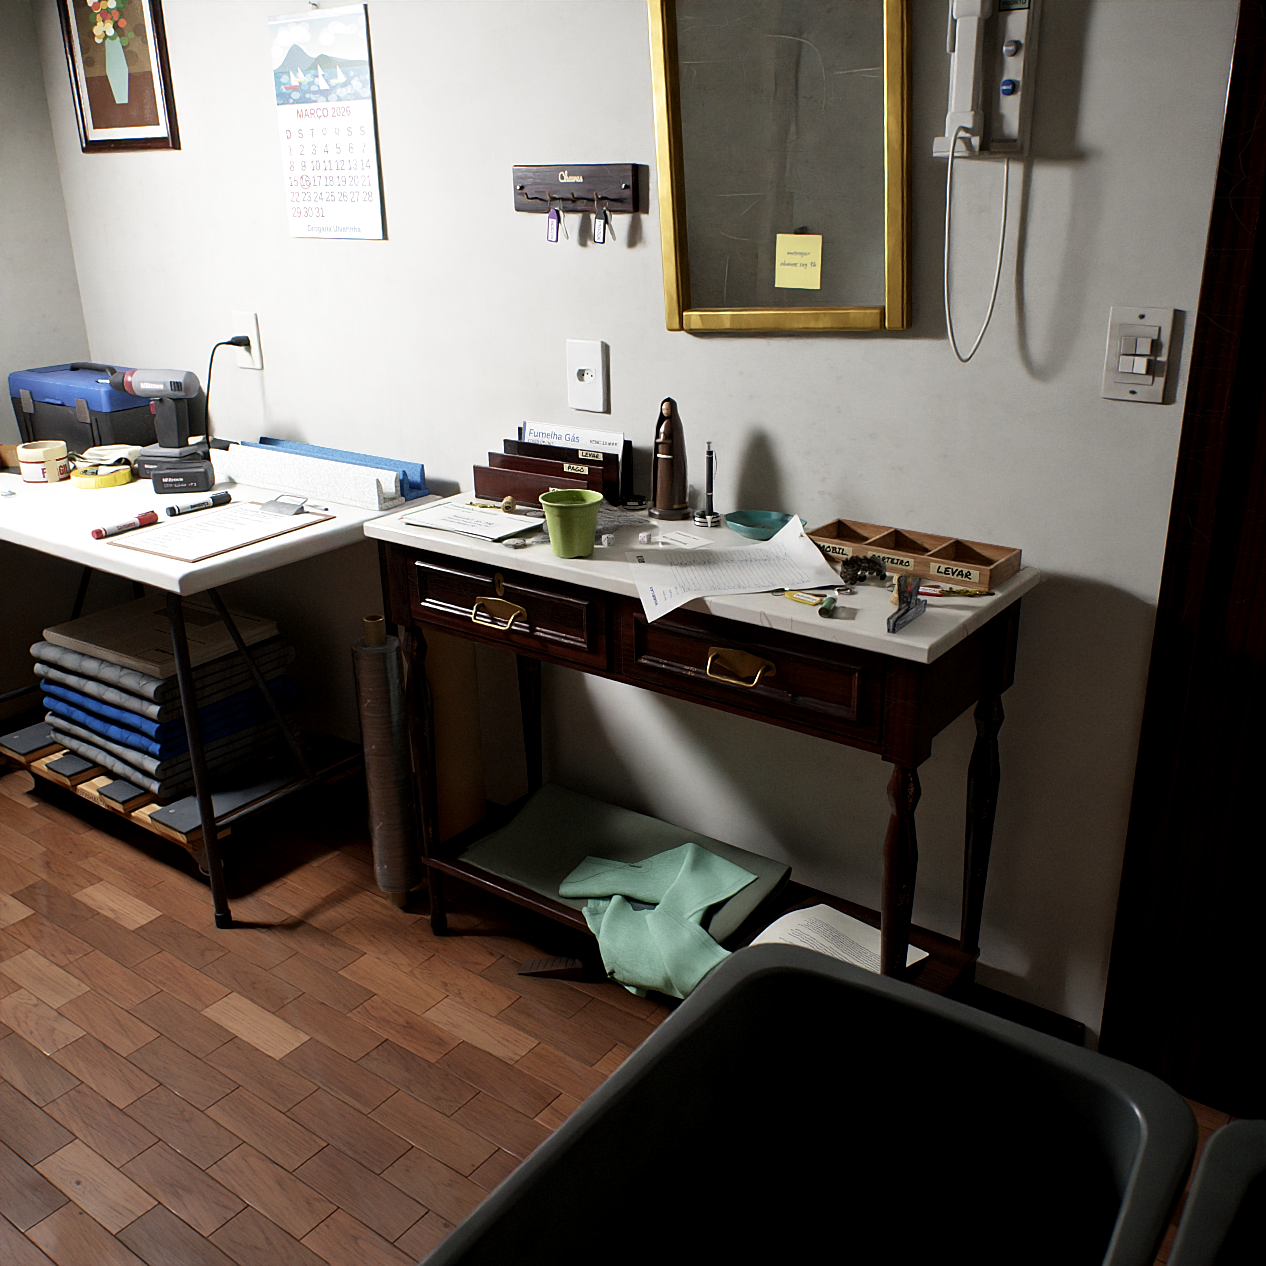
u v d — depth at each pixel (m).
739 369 1.972
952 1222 0.756
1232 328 1.518
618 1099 0.663
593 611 1.815
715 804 2.273
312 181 2.421
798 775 2.138
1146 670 1.718
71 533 2.227
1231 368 1.531
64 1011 2.124
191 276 2.755
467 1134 1.836
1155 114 1.512
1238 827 1.707
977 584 1.657
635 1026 2.059
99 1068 1.987
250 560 2.090
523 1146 1.811
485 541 1.917
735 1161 0.787
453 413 2.387
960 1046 0.719
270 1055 2.008
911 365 1.796
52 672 2.629
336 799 2.742
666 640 1.747
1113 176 1.561
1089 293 1.619
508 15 2.042
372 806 2.314
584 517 1.800
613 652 1.822
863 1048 0.757
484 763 2.635
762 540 1.891
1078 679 1.782
